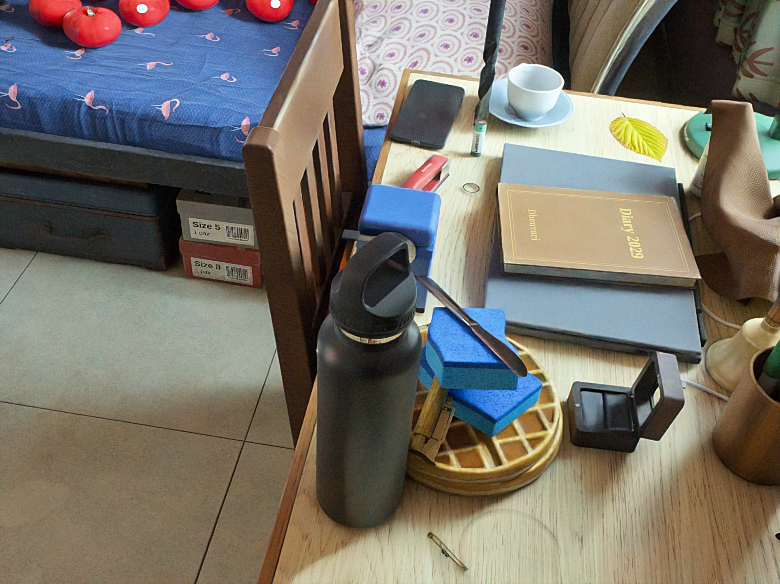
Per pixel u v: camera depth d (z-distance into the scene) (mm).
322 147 982
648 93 2624
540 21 1583
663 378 722
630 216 954
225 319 1785
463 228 979
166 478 1491
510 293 872
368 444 598
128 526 1419
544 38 1561
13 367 1651
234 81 1602
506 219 934
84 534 1403
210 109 1529
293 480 713
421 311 868
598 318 854
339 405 575
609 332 840
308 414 765
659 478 741
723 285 927
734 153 952
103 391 1623
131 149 1578
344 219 1137
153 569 1366
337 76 1016
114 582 1346
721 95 2008
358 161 1147
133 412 1591
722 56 2051
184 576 1361
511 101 1131
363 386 553
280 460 1535
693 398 812
